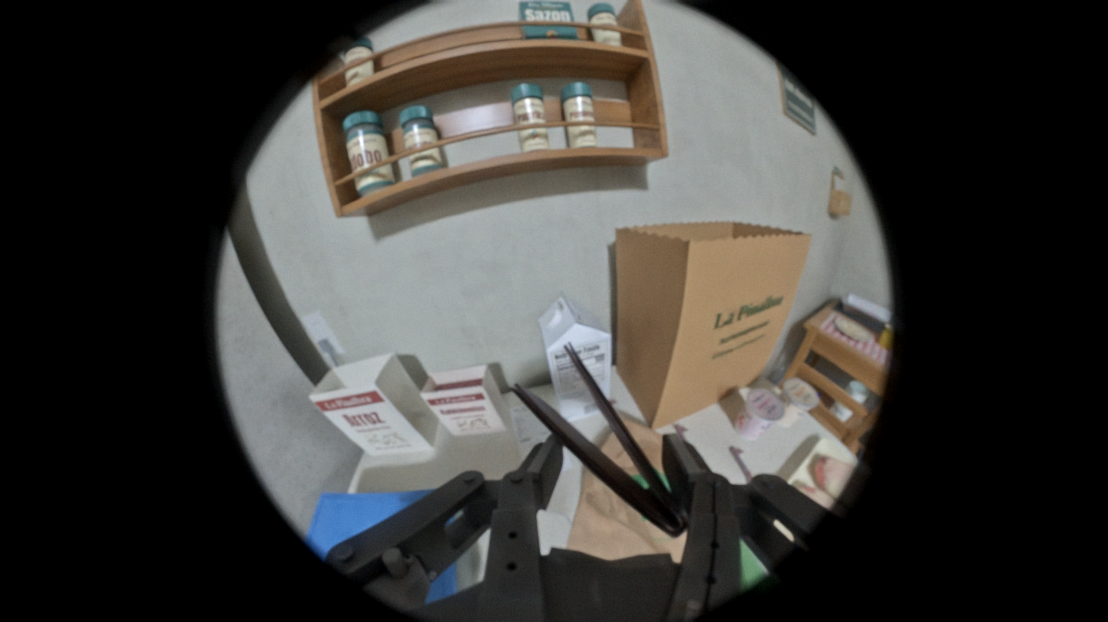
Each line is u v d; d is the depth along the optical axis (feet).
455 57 0.452
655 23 0.554
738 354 0.871
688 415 1.055
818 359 2.839
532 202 1.028
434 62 0.442
